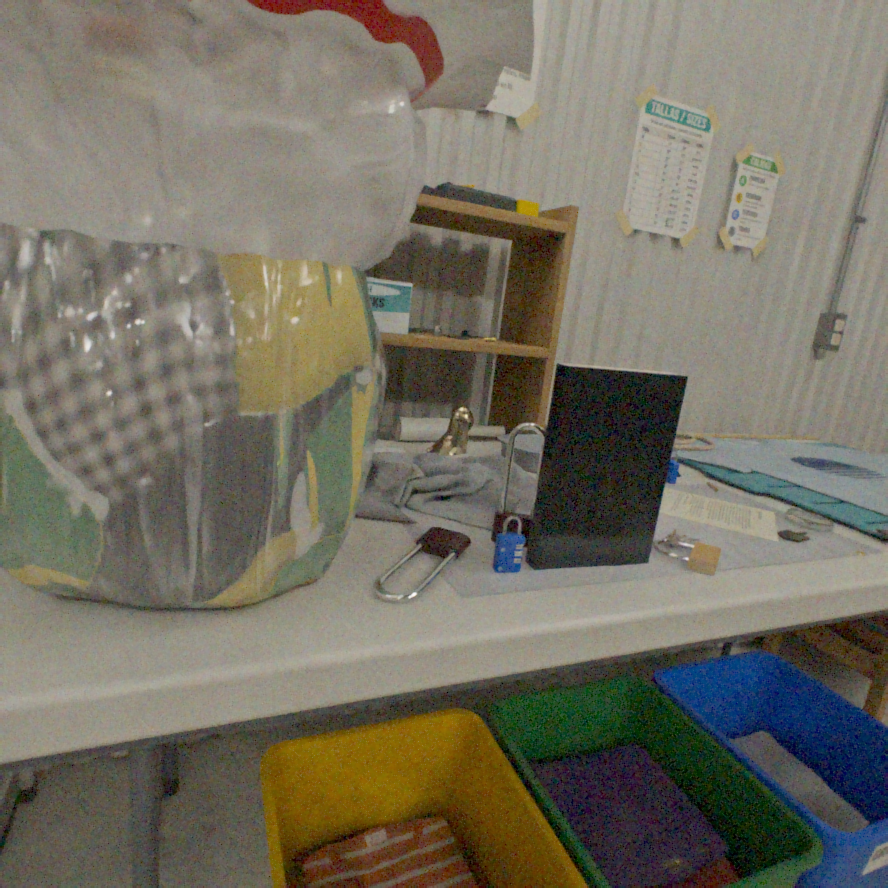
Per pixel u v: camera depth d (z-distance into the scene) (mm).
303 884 932
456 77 539
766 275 1520
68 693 340
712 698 1348
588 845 917
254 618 436
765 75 1336
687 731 1109
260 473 397
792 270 1545
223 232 367
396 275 1138
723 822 1021
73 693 341
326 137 353
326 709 453
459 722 1064
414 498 710
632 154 1256
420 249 1130
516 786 913
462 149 1110
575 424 543
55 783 1102
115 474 356
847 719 1226
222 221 361
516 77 1112
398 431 1039
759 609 578
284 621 436
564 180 1224
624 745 1242
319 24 349
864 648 1618
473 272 1190
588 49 1164
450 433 982
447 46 431
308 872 894
